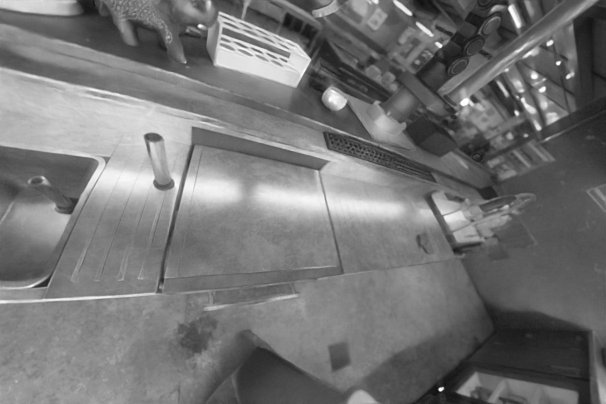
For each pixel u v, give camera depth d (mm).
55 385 580
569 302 1651
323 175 793
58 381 589
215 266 418
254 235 504
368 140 565
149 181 443
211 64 385
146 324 814
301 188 687
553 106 4138
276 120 427
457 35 439
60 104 375
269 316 1088
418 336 1525
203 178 520
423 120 781
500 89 7273
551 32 339
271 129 400
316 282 1353
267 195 596
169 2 258
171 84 329
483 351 1637
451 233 1095
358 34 5691
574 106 3232
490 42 3370
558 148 1868
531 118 5640
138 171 441
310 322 1180
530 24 2300
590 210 1620
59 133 393
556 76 2918
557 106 3934
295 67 497
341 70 2480
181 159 517
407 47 5364
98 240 339
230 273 426
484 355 1559
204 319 934
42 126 381
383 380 1185
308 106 493
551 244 1849
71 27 257
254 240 496
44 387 564
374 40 5899
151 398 688
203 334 898
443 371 1449
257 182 605
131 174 431
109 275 321
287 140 384
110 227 359
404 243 816
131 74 297
